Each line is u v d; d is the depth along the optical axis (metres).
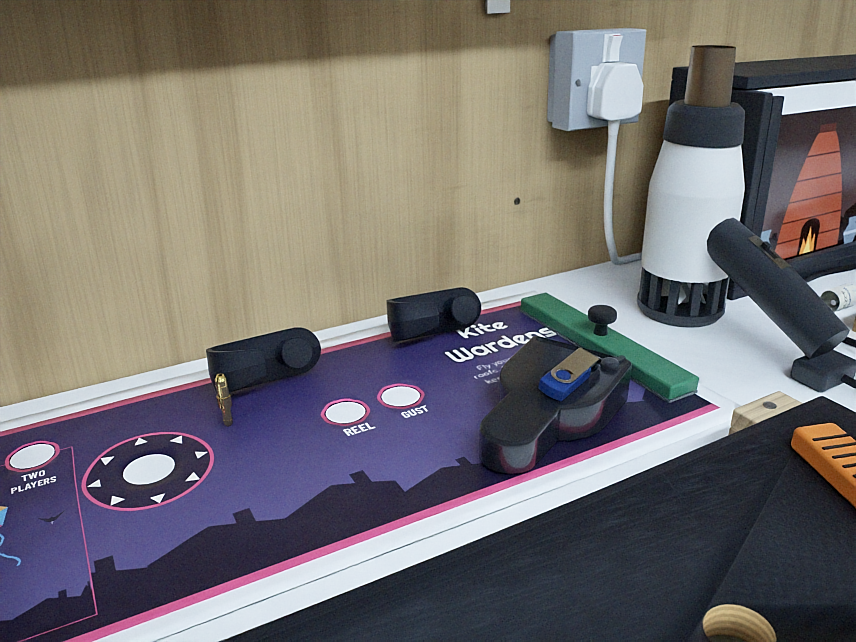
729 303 0.687
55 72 0.485
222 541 0.405
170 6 0.504
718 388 0.546
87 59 0.491
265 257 0.609
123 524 0.420
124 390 0.561
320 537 0.405
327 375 0.577
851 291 0.661
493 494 0.436
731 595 0.298
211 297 0.599
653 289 0.644
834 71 0.672
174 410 0.534
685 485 0.365
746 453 0.387
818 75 0.663
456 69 0.628
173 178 0.549
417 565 0.319
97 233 0.537
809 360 0.544
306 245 0.623
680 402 0.528
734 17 0.759
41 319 0.541
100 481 0.458
